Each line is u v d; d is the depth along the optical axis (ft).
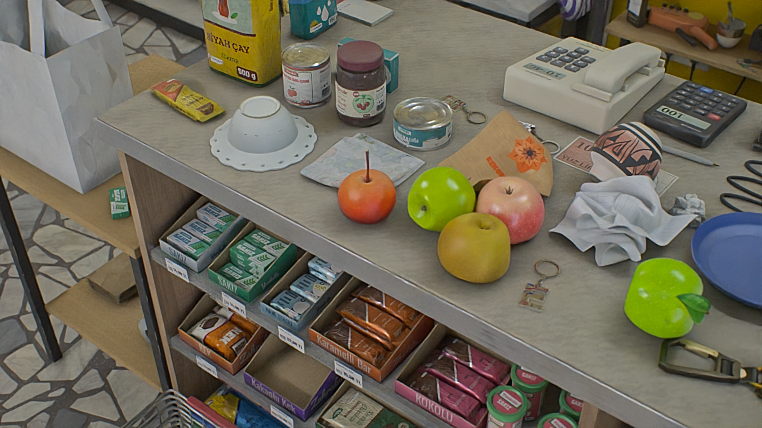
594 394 3.032
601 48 4.618
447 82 4.503
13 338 7.115
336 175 3.855
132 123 4.209
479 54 4.728
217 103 4.264
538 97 4.222
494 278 3.294
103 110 5.165
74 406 6.583
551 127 4.181
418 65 4.637
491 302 3.273
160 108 4.313
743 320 3.201
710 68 8.848
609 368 3.025
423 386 3.980
